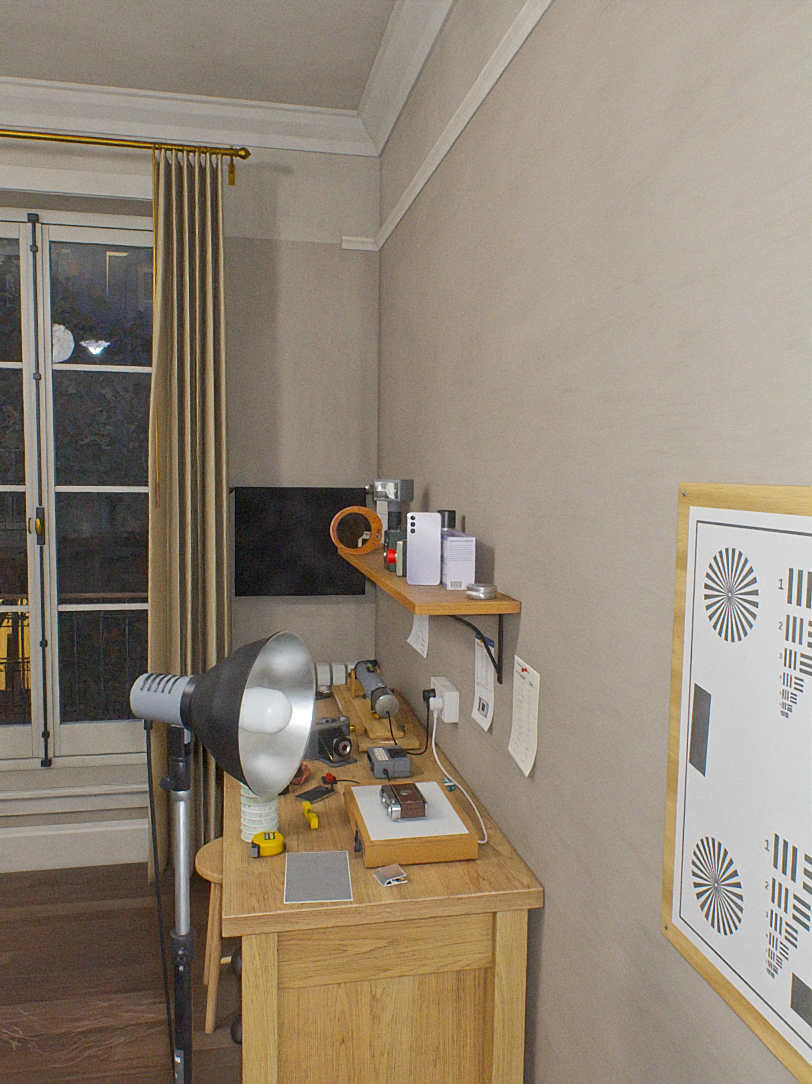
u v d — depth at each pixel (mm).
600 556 1370
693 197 1091
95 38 2677
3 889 3148
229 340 3281
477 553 2050
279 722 1085
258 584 3310
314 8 2485
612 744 1330
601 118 1359
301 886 1602
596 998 1392
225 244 3247
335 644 3470
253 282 3280
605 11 1343
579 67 1443
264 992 1554
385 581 2026
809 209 873
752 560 950
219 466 3072
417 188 2639
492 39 1916
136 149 3155
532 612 1679
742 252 987
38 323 3335
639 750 1242
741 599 970
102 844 3340
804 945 866
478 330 2033
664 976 1173
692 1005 1102
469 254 2106
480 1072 1726
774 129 929
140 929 2887
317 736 2300
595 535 1388
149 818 3043
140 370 3443
